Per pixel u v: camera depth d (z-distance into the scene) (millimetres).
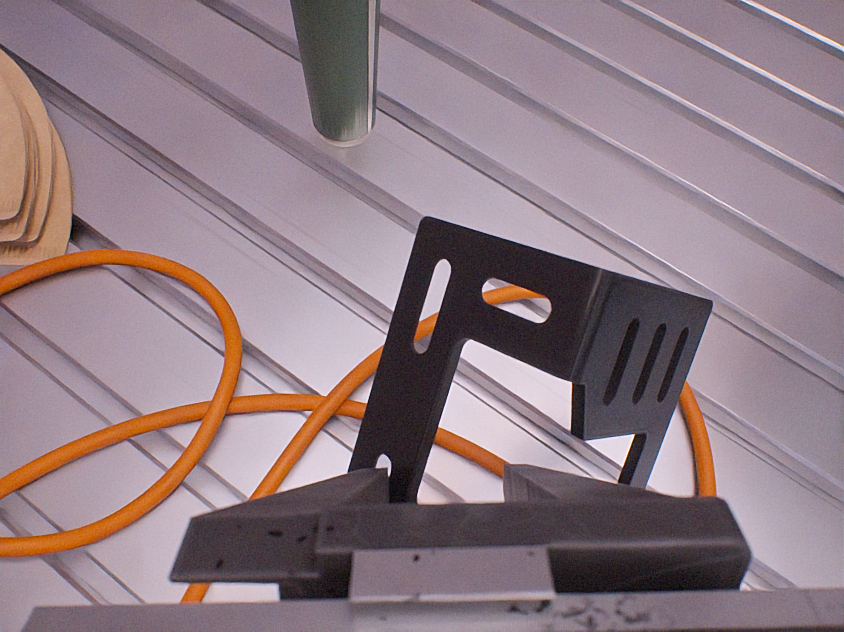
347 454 251
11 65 309
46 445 245
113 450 246
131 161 300
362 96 284
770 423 267
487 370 268
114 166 299
